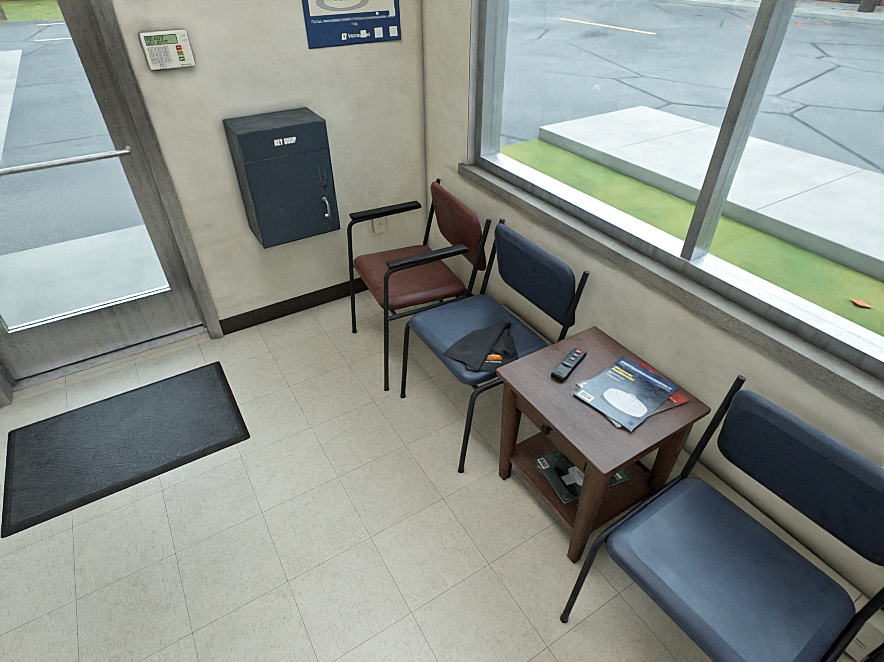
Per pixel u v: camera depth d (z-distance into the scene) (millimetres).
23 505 1942
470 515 1916
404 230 3043
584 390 1630
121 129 2186
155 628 1608
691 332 1709
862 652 1475
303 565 1767
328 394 2421
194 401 2370
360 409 2344
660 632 1594
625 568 1296
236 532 1865
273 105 2306
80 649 1562
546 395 1625
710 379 1705
